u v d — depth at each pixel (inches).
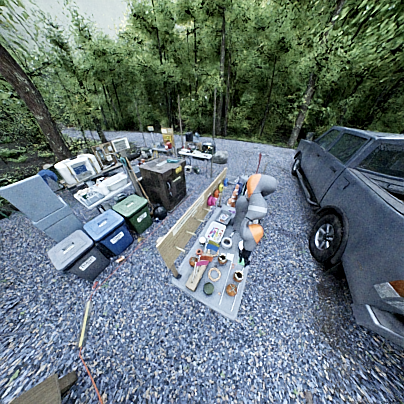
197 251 46.09
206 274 39.72
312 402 28.34
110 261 68.90
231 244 46.99
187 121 493.04
